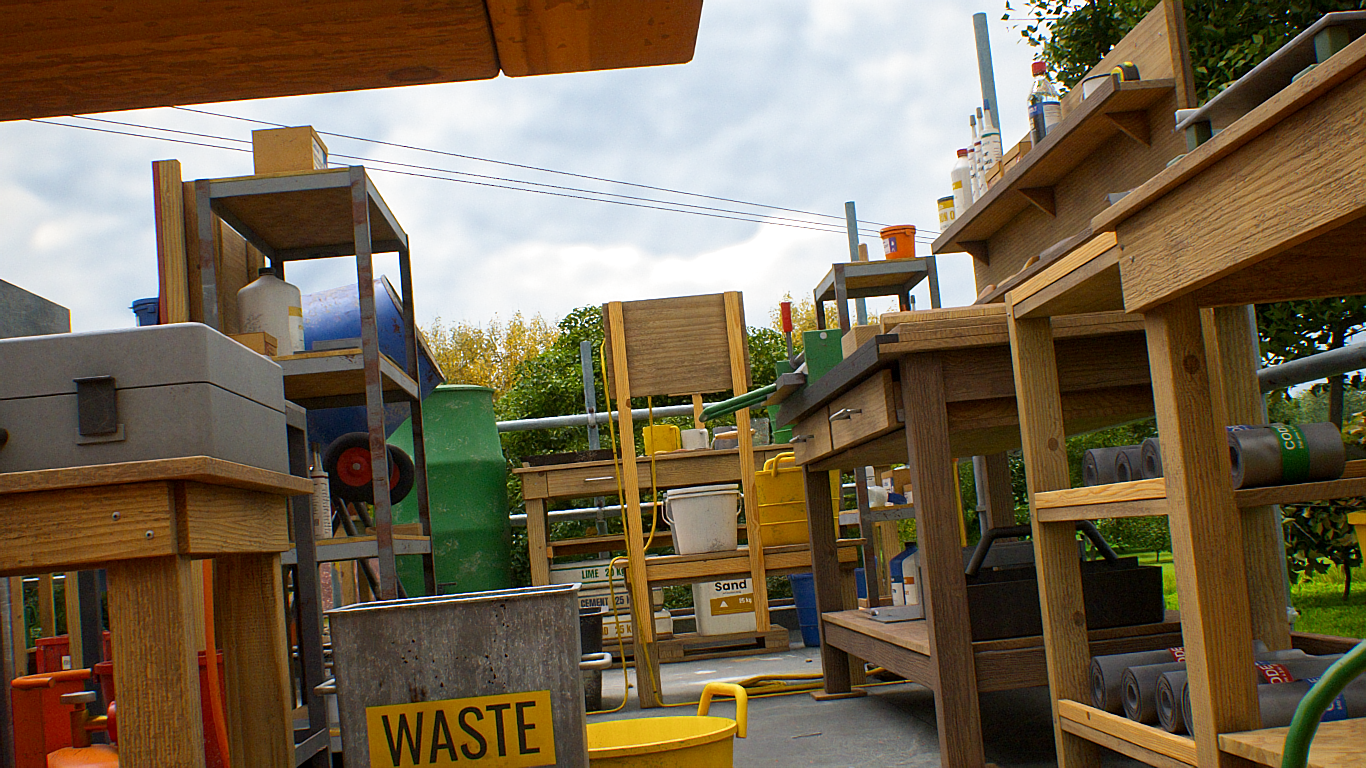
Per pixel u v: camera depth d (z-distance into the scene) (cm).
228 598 188.0
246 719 186.6
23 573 191.7
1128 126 323.2
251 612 187.9
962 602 296.7
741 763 346.2
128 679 145.7
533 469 642.9
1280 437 222.1
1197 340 184.0
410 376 475.6
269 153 396.1
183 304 386.4
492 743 170.4
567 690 171.3
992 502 464.9
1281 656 261.4
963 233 448.5
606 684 577.3
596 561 656.4
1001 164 400.9
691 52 31.8
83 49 27.9
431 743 170.2
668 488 700.6
